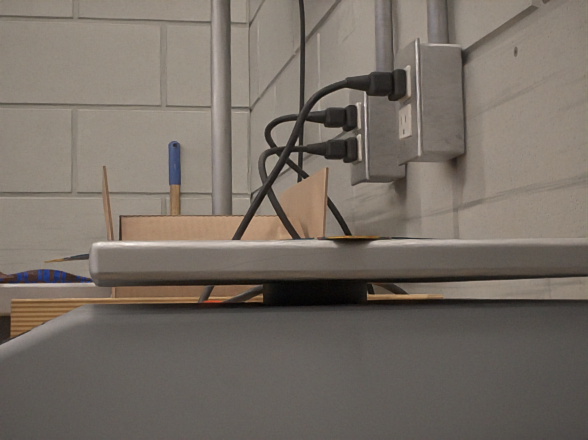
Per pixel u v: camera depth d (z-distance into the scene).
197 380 0.395
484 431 0.416
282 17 1.929
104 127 2.266
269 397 0.400
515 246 0.419
